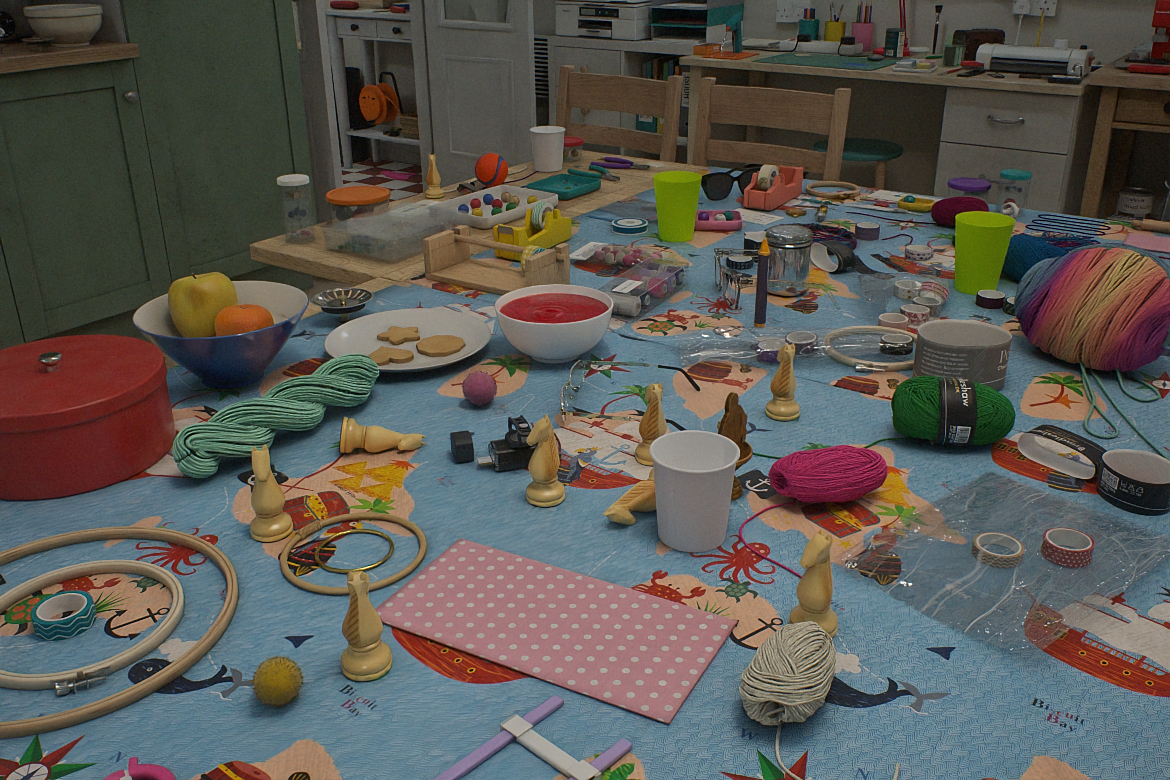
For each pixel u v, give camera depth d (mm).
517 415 1130
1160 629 786
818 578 764
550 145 2161
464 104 4753
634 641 775
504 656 761
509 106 4614
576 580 846
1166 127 3189
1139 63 3221
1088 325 1177
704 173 2157
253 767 668
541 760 671
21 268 2923
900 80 3506
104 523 938
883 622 797
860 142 3927
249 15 3337
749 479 999
